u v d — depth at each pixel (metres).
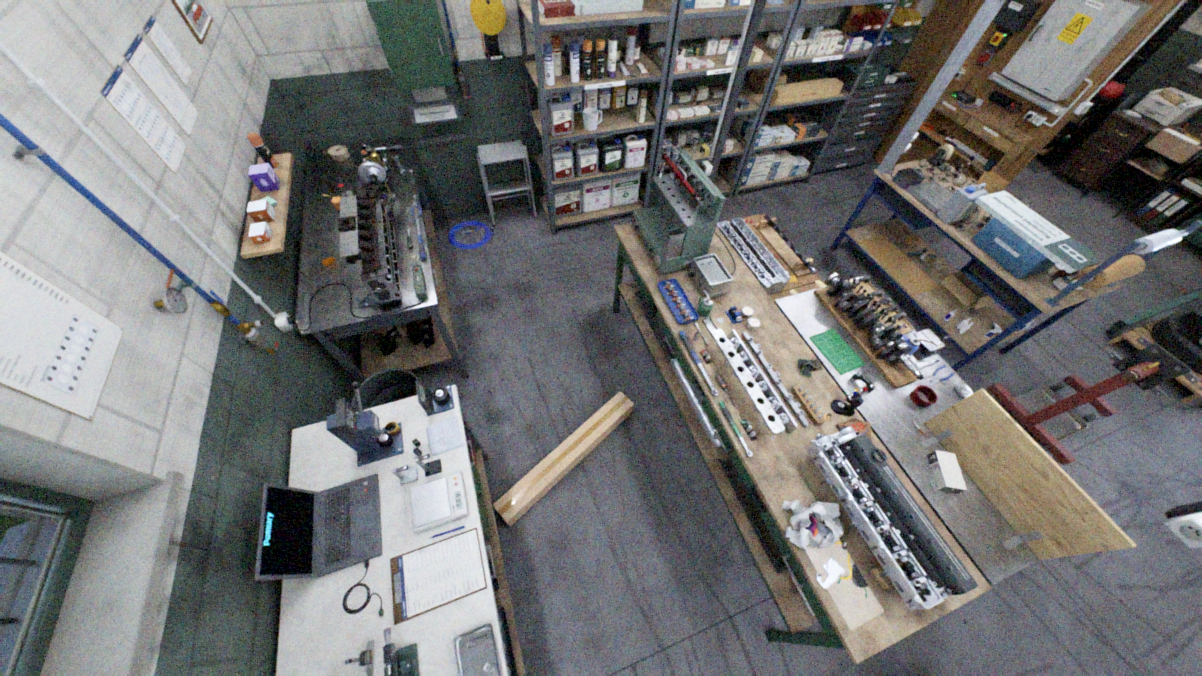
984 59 3.729
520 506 2.420
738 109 3.642
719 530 2.525
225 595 1.280
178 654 1.085
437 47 2.714
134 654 0.961
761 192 4.544
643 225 2.590
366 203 2.350
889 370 2.215
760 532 2.143
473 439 2.397
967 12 3.809
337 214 2.703
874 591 1.605
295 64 2.724
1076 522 1.568
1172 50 4.360
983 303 3.262
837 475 1.694
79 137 1.217
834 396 2.097
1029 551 1.744
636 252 2.633
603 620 2.235
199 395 1.397
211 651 1.182
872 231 3.857
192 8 1.998
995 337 2.898
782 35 3.452
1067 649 2.261
